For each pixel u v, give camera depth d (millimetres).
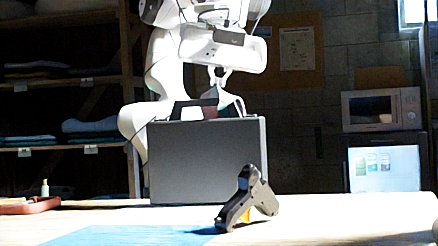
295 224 1174
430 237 995
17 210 1500
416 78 4447
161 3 1929
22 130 4165
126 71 3543
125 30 3539
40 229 1283
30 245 1116
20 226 1332
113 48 4005
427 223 1111
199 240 1071
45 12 3708
